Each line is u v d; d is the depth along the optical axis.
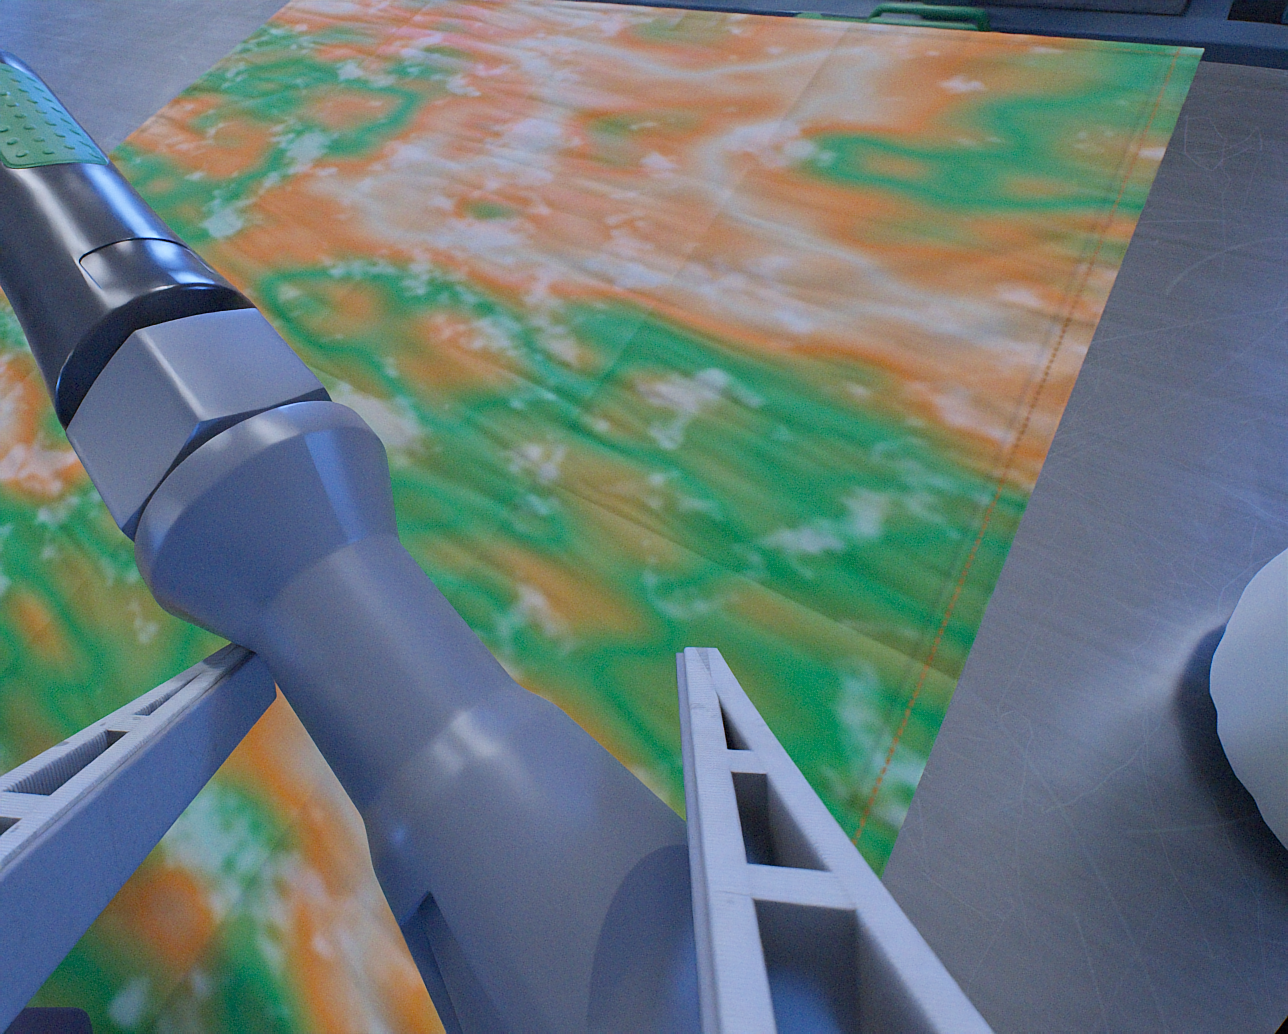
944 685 0.151
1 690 0.213
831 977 0.052
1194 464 0.163
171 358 0.107
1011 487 0.169
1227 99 0.218
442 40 0.365
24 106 0.152
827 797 0.145
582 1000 0.066
